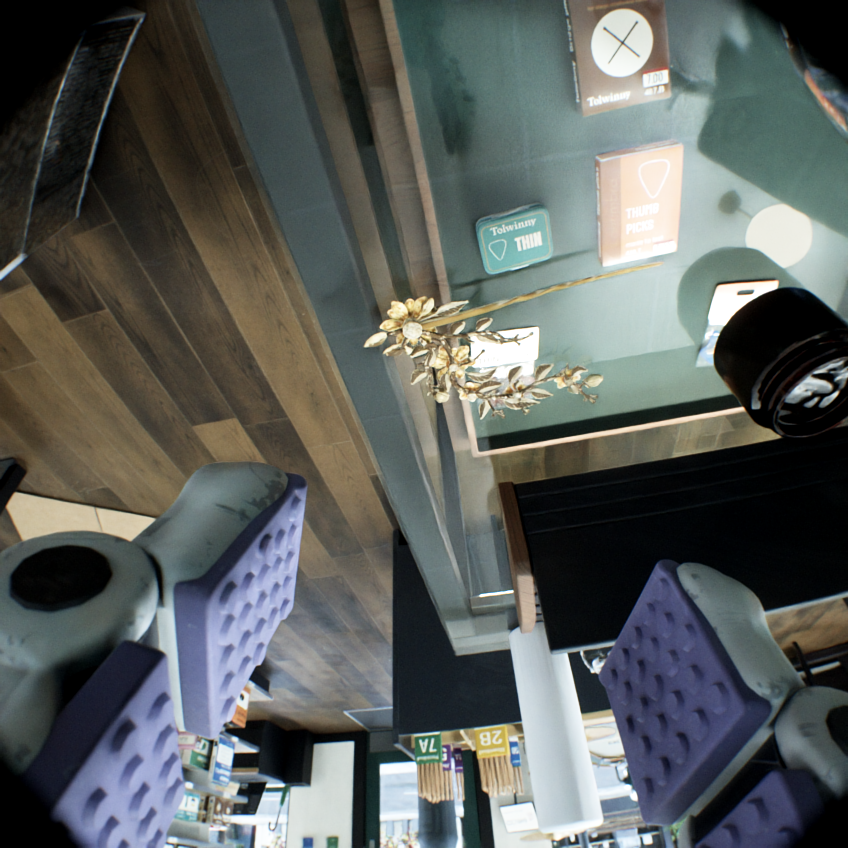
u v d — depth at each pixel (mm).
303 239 176
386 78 327
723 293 460
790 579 204
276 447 1571
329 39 807
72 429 1455
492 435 590
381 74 324
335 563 2117
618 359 517
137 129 881
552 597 222
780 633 3294
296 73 138
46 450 1514
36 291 1109
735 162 370
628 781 3259
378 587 2299
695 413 554
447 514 559
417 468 273
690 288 458
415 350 192
